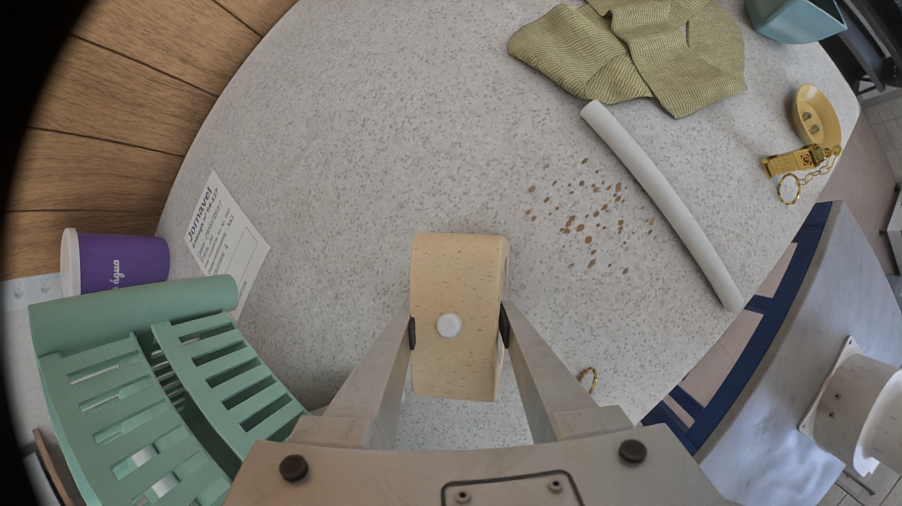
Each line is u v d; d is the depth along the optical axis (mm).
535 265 234
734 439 245
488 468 53
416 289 143
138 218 181
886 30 374
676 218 216
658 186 210
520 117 217
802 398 243
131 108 94
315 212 221
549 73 200
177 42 99
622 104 217
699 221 233
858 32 517
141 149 138
